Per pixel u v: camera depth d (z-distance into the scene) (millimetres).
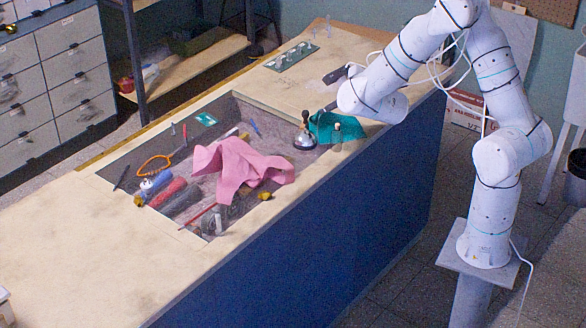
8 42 3434
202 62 4253
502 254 2068
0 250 2022
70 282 1923
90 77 3761
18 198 3623
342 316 2972
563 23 3495
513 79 1872
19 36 3330
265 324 2393
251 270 2173
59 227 2095
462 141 3975
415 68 1961
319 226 2422
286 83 2718
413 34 1897
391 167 2708
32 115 3564
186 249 2018
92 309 1848
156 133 2466
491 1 3685
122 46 4305
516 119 1893
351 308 3018
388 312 3015
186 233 2069
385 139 2565
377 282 3142
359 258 2815
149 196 2185
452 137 4005
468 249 2089
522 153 1855
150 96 3961
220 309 2119
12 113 3465
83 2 3607
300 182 2248
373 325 2961
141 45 4424
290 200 2180
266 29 4889
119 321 1816
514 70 1877
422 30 1878
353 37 3004
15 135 3531
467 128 4057
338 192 2434
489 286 2165
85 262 1981
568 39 3544
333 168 2306
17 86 3428
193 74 4145
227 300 2131
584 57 2994
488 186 1915
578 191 3468
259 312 2324
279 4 4701
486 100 1920
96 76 3791
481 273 2058
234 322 2218
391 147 2635
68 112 3738
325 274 2618
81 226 2097
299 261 2407
